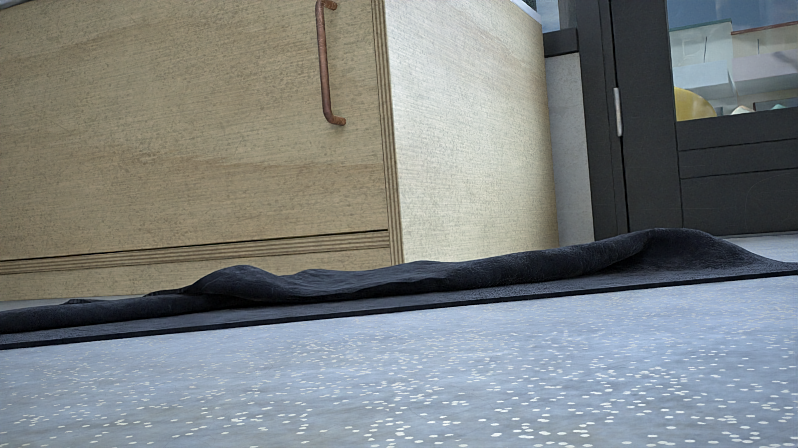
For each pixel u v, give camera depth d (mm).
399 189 883
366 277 668
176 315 607
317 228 939
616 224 1484
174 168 1032
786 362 262
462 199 1057
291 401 260
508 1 1320
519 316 456
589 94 1502
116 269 1076
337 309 551
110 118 1079
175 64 1028
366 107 908
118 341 487
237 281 608
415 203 918
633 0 1465
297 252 946
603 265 675
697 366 267
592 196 1502
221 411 253
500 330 400
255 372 326
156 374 341
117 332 506
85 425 247
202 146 1012
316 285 654
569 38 1504
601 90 1492
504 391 250
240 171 986
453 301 544
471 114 1114
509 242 1225
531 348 334
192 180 1020
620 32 1477
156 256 1042
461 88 1086
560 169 1534
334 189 928
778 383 232
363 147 910
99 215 1091
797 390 221
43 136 1136
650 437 185
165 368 357
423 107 961
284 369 328
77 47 1104
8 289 1169
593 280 638
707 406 211
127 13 1063
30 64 1145
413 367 309
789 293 468
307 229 945
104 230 1088
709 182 1414
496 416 218
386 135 887
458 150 1057
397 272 664
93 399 292
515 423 208
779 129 1364
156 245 1048
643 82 1460
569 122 1525
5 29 1167
